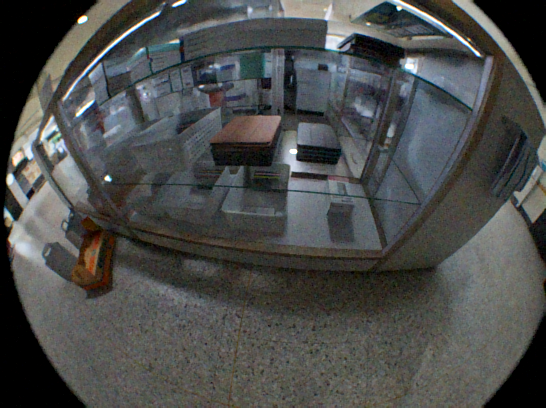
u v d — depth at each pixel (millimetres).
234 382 370
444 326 434
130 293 539
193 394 297
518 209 1097
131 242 744
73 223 510
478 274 569
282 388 366
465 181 265
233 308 584
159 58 194
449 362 286
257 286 658
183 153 416
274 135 469
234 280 670
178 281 636
